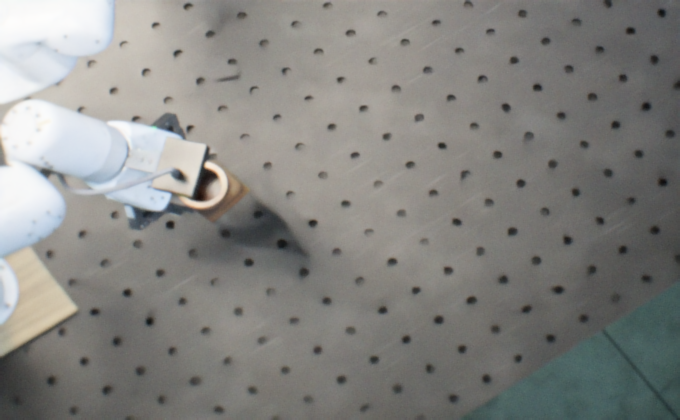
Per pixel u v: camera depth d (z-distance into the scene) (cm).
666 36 250.7
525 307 244.5
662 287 243.8
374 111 248.6
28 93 211.4
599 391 313.6
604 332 315.6
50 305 241.7
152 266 244.3
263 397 240.9
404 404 240.7
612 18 251.2
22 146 199.3
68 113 202.6
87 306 243.2
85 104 248.7
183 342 242.3
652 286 243.9
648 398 313.3
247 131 248.0
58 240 245.0
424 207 246.0
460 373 241.5
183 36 250.6
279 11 251.4
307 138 247.8
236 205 246.0
